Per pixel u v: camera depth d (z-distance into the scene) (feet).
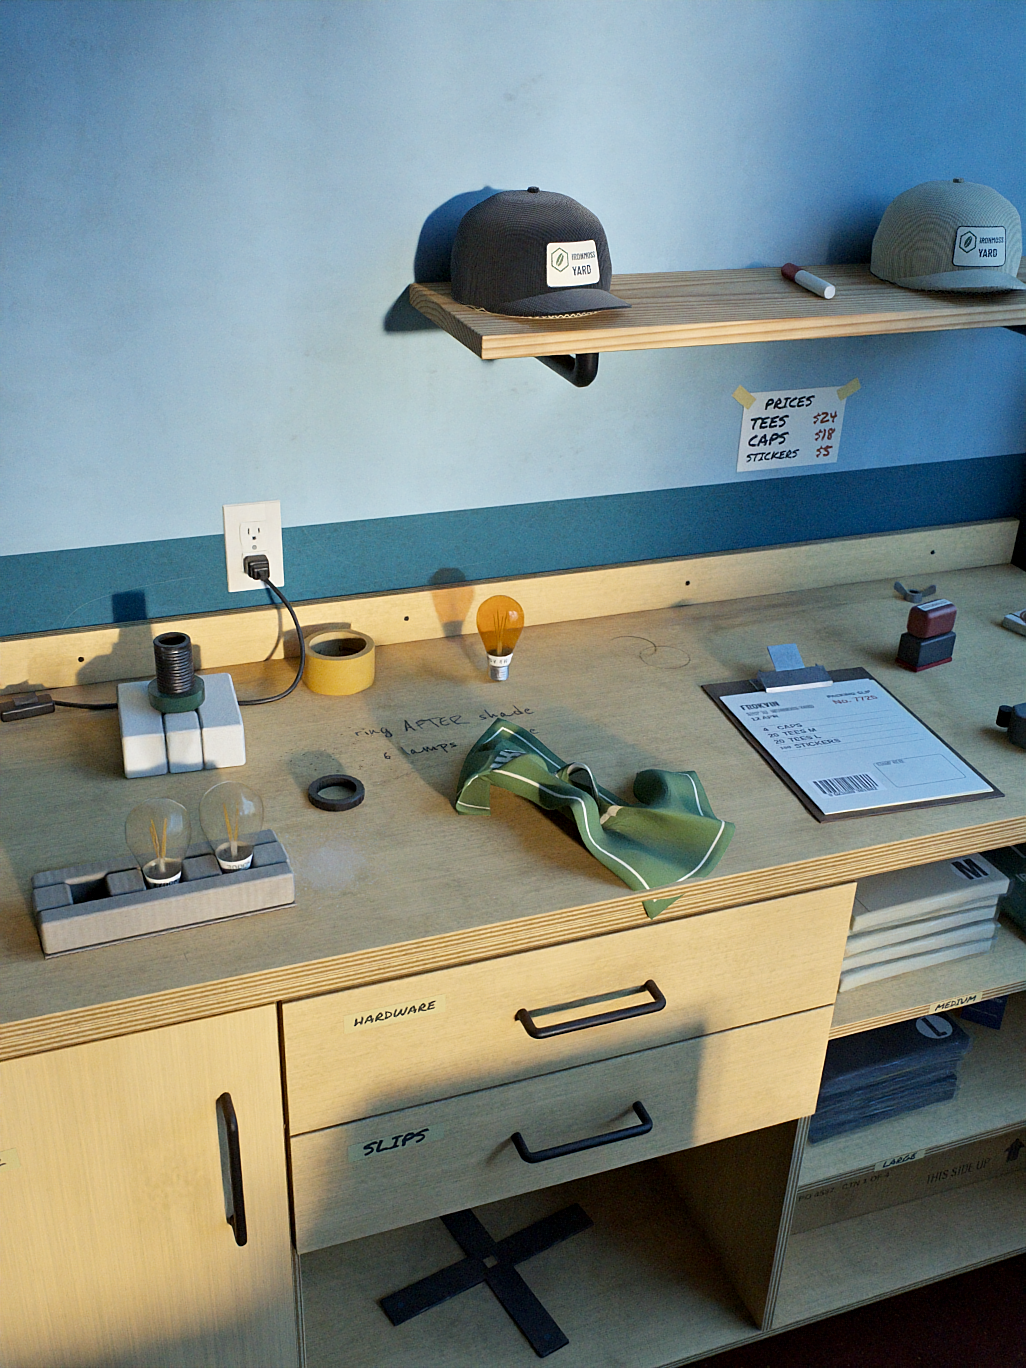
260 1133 4.359
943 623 5.872
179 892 4.163
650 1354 5.877
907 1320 6.516
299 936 4.205
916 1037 5.864
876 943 5.403
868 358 6.254
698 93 5.418
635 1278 6.212
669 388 5.966
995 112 5.913
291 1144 4.428
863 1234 6.468
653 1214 6.530
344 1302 6.052
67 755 5.085
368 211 5.178
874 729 5.419
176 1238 4.438
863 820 4.878
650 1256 6.319
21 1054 3.892
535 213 4.848
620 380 5.866
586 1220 6.462
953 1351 6.378
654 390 5.945
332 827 4.729
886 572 6.772
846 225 5.909
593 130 5.338
